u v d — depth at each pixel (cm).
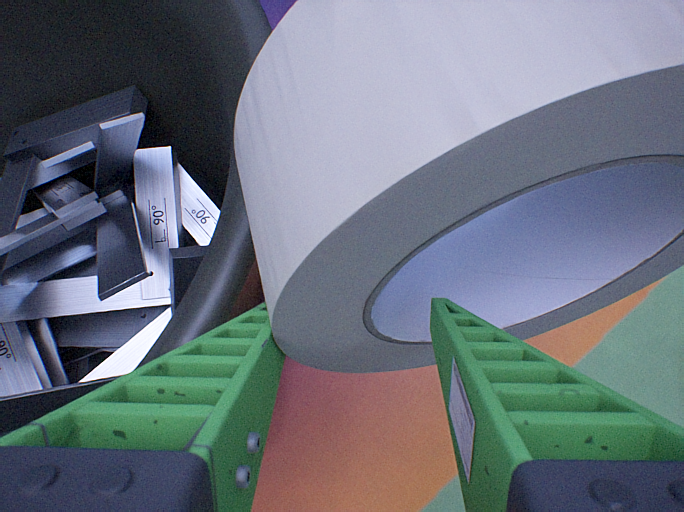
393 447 35.3
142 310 34.6
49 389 29.8
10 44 30.8
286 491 34.9
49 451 6.6
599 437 7.5
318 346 12.5
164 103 33.2
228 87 21.1
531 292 15.6
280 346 11.9
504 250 16.4
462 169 7.6
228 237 16.1
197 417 7.6
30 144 33.0
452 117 7.2
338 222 8.0
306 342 12.1
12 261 33.2
